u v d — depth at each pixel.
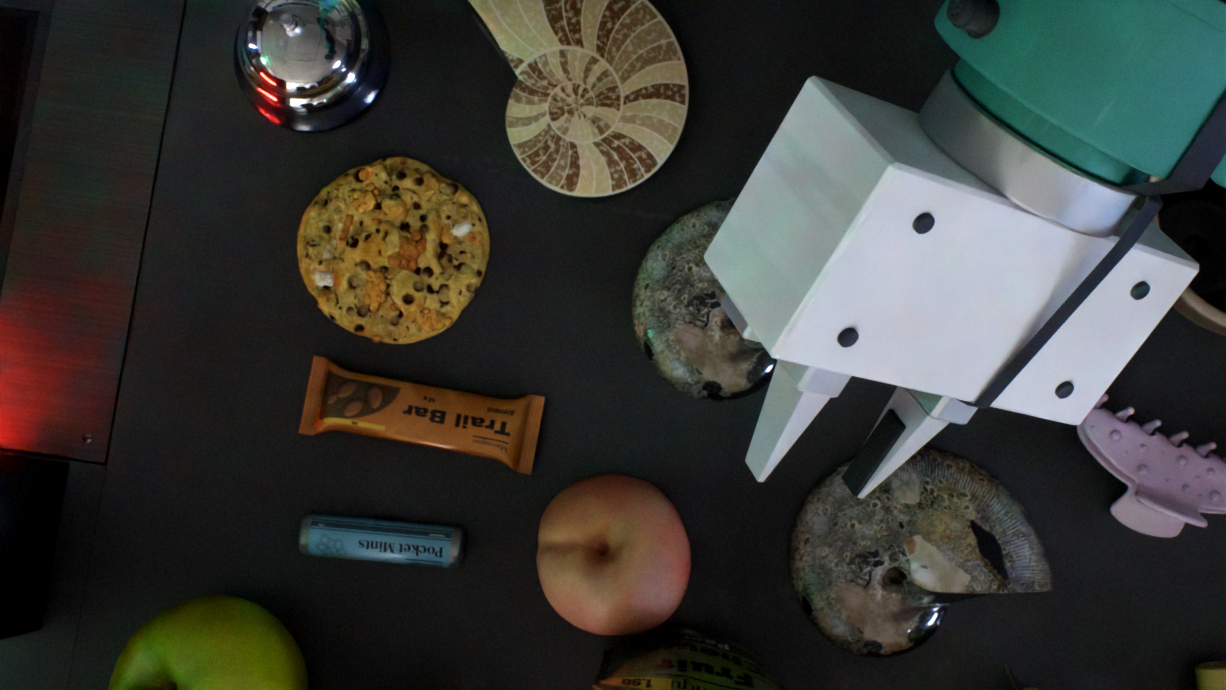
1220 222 0.756
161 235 0.777
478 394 0.753
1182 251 0.442
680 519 0.712
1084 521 0.750
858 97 0.409
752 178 0.419
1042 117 0.385
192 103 0.784
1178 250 0.441
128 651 0.682
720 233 0.427
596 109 0.754
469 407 0.748
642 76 0.758
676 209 0.771
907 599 0.735
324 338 0.769
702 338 0.748
